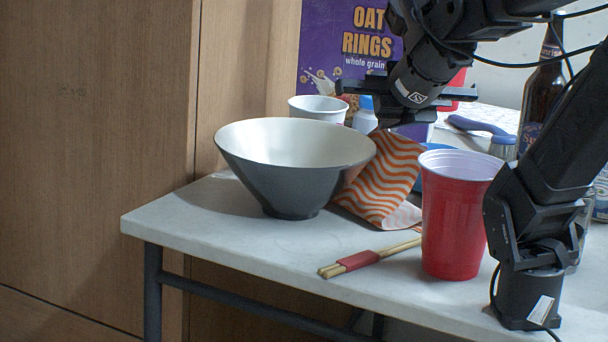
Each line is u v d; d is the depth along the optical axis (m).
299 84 1.323
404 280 0.970
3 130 1.416
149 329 1.126
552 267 0.888
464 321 0.899
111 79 1.287
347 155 1.148
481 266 1.016
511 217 0.861
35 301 1.482
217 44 1.262
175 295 1.334
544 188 0.827
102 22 1.270
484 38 0.956
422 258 0.996
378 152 1.143
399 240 1.067
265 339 1.594
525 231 0.856
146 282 1.107
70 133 1.350
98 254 1.386
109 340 1.423
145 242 1.092
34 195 1.419
